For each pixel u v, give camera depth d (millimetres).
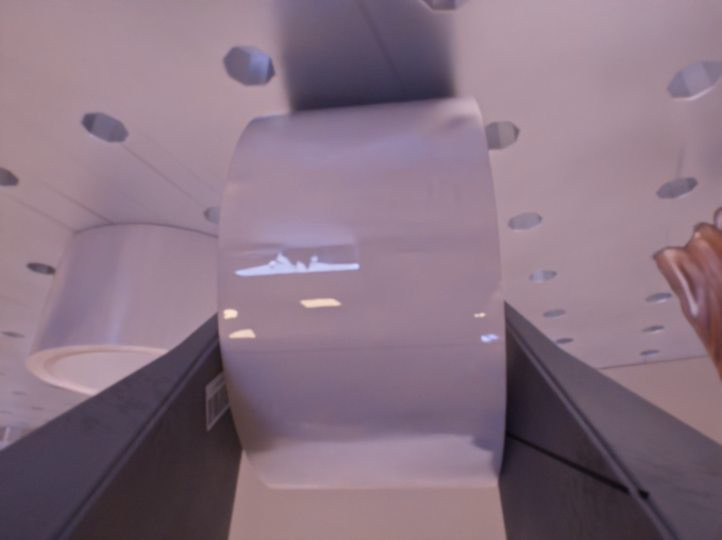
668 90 128
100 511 51
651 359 342
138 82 125
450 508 363
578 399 68
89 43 114
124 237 181
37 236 192
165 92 128
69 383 210
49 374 197
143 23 110
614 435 60
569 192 167
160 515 65
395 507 380
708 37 113
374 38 114
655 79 124
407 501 378
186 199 171
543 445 75
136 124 138
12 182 164
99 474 53
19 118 136
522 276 225
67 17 108
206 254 188
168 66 120
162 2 105
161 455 65
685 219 182
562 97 129
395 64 120
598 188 165
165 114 135
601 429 61
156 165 154
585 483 62
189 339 84
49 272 224
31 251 203
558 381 72
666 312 264
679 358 340
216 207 187
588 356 335
